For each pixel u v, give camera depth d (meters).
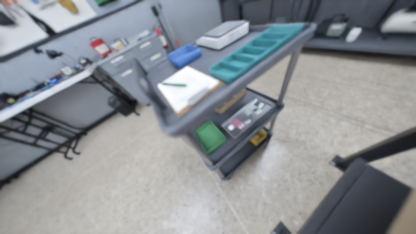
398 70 1.004
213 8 2.136
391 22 0.999
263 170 0.830
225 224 0.707
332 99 1.019
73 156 1.698
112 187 1.136
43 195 1.363
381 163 0.669
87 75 1.241
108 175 1.252
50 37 1.313
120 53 1.344
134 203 0.965
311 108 1.026
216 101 0.239
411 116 0.768
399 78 0.956
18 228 1.167
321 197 0.656
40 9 1.195
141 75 0.236
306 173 0.745
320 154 0.787
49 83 1.450
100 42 1.380
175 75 0.422
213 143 0.570
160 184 1.003
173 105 0.296
